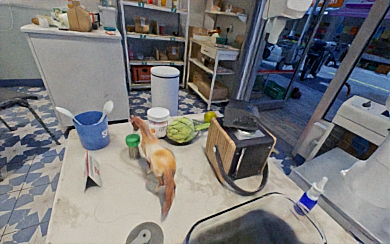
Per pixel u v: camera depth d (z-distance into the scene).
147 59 2.605
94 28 1.490
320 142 1.146
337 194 0.590
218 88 2.373
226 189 0.459
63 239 0.315
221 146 0.450
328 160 0.748
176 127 0.548
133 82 2.680
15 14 1.922
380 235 0.484
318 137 1.511
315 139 1.521
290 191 0.485
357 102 0.982
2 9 1.862
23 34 2.032
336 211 0.556
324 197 0.580
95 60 1.416
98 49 1.386
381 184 0.549
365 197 0.581
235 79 2.291
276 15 0.311
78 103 1.527
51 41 1.232
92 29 1.447
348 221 0.530
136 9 2.407
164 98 1.828
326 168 0.700
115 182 0.430
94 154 0.498
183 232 0.354
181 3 2.589
